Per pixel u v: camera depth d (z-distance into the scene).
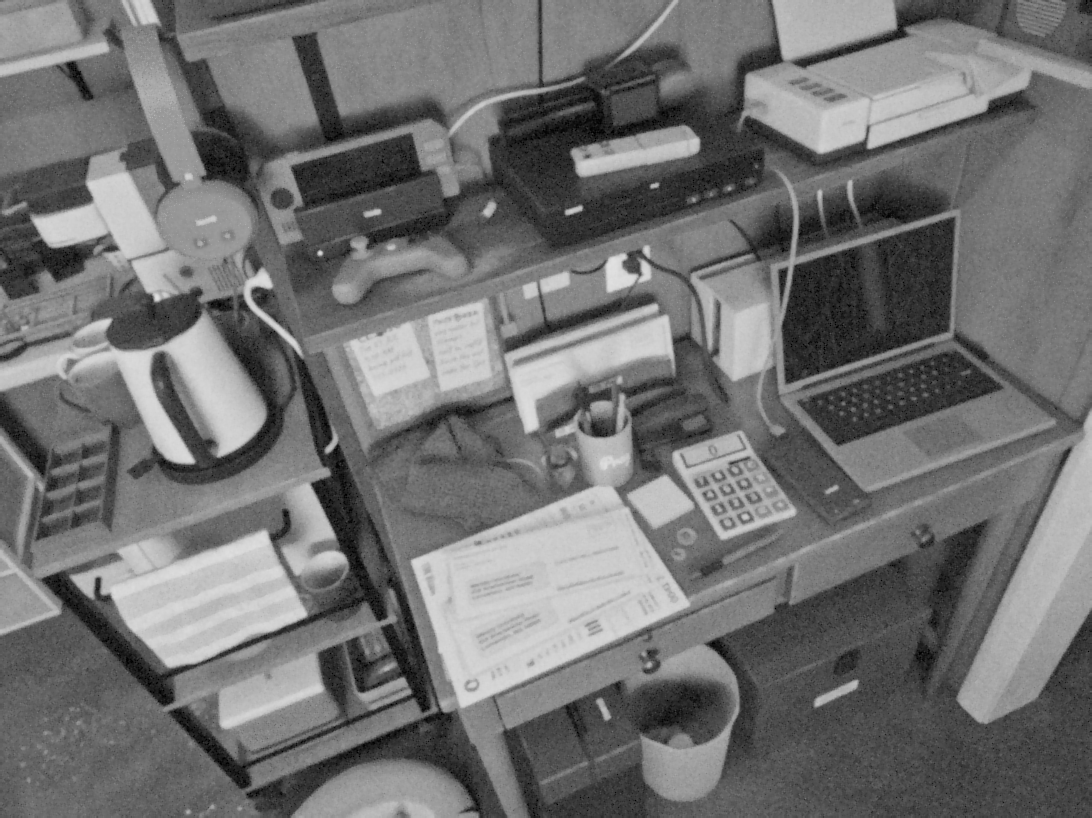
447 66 0.890
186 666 1.182
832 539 0.935
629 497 1.011
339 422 1.127
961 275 1.144
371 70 0.863
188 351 0.965
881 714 1.501
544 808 1.451
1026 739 1.434
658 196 0.821
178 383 0.973
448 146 0.855
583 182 0.824
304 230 0.831
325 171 0.822
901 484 0.981
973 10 0.978
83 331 1.218
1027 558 1.195
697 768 1.310
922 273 1.087
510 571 0.941
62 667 1.823
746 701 1.383
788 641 1.336
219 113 0.828
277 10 0.585
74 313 1.559
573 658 0.894
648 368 1.118
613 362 1.122
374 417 1.141
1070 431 1.010
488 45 0.893
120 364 0.966
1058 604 1.214
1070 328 1.000
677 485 1.027
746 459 1.027
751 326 1.109
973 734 1.452
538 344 1.109
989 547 1.190
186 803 1.544
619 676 0.960
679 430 1.091
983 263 1.098
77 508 1.020
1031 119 0.929
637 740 1.161
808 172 0.873
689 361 1.213
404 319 0.778
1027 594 1.224
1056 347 1.030
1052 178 0.952
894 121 0.871
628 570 0.920
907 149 0.887
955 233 1.075
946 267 1.095
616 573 0.919
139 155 1.202
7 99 1.710
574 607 0.896
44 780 1.619
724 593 0.916
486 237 0.856
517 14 0.884
